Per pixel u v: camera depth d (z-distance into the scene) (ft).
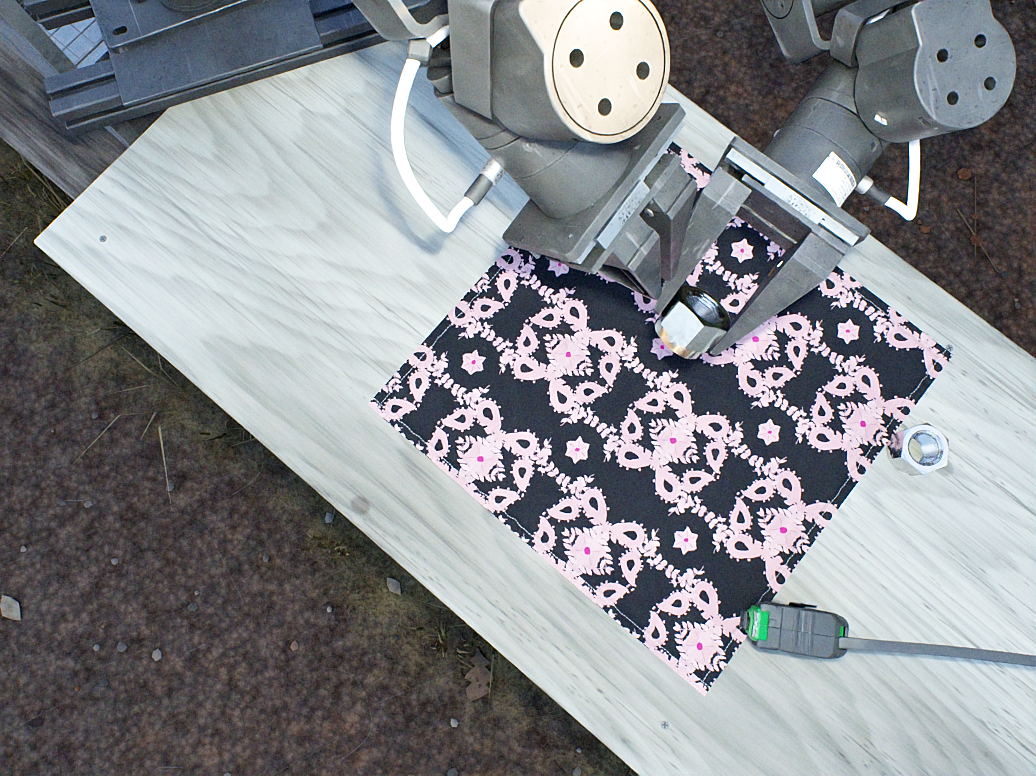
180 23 2.443
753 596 2.313
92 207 2.521
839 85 1.646
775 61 5.717
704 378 2.435
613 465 2.381
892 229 5.481
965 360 2.458
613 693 2.261
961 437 2.412
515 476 2.372
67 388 5.206
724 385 2.432
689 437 2.400
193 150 2.562
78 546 5.015
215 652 4.902
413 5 2.521
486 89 1.133
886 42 1.461
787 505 2.364
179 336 2.444
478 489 2.363
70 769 4.766
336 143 2.572
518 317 2.465
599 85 1.049
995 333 2.476
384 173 2.554
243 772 4.774
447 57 1.232
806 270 1.623
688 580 2.320
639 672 2.272
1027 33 5.783
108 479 5.097
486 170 1.393
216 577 4.988
